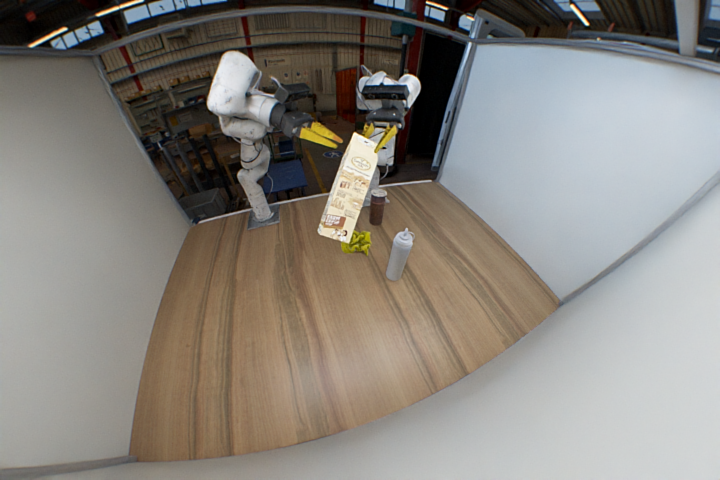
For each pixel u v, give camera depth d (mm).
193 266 794
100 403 272
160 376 455
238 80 281
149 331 545
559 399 113
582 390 100
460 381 476
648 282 157
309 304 694
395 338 611
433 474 109
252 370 519
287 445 386
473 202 1129
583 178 503
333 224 416
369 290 741
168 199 813
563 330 305
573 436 66
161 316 605
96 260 383
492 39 599
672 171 232
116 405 314
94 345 317
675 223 230
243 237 937
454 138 1119
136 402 380
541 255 757
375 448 224
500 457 91
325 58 6199
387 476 132
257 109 357
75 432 181
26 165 175
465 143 1047
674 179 232
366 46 6211
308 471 193
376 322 651
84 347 286
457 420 207
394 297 721
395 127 420
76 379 237
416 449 172
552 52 423
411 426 271
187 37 3901
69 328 260
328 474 171
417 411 362
